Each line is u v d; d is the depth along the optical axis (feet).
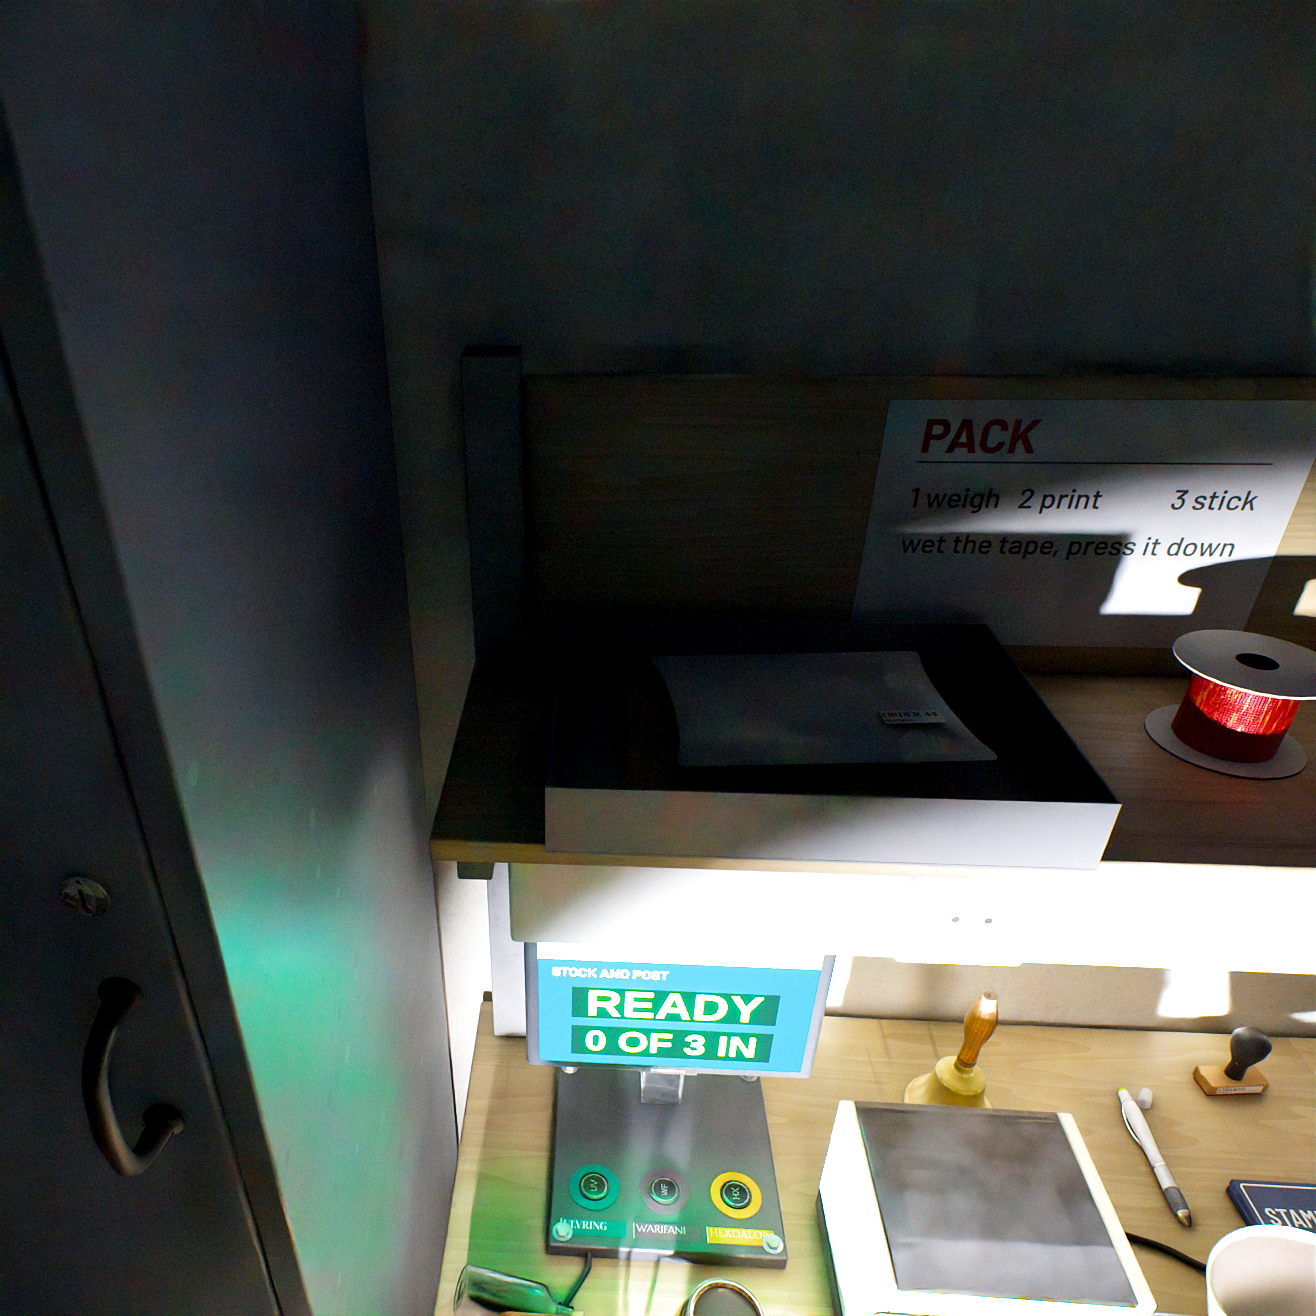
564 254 2.245
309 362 1.735
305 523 1.736
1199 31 1.944
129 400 1.083
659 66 2.040
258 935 1.548
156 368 1.146
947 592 2.493
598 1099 3.090
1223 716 2.188
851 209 2.154
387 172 2.182
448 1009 3.642
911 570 2.469
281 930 1.662
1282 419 2.212
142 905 1.353
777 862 1.999
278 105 1.540
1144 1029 3.436
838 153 2.100
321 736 1.873
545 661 2.688
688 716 2.131
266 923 1.585
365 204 2.103
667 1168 2.882
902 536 2.423
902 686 2.187
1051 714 2.104
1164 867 1.935
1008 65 1.996
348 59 1.939
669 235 2.208
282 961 1.672
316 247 1.759
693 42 2.014
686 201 2.169
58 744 1.214
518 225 2.220
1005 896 2.070
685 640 2.565
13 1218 1.812
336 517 1.938
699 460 2.360
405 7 2.018
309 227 1.715
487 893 3.034
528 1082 3.220
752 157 2.115
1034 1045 3.314
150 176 1.118
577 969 2.614
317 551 1.814
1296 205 2.089
